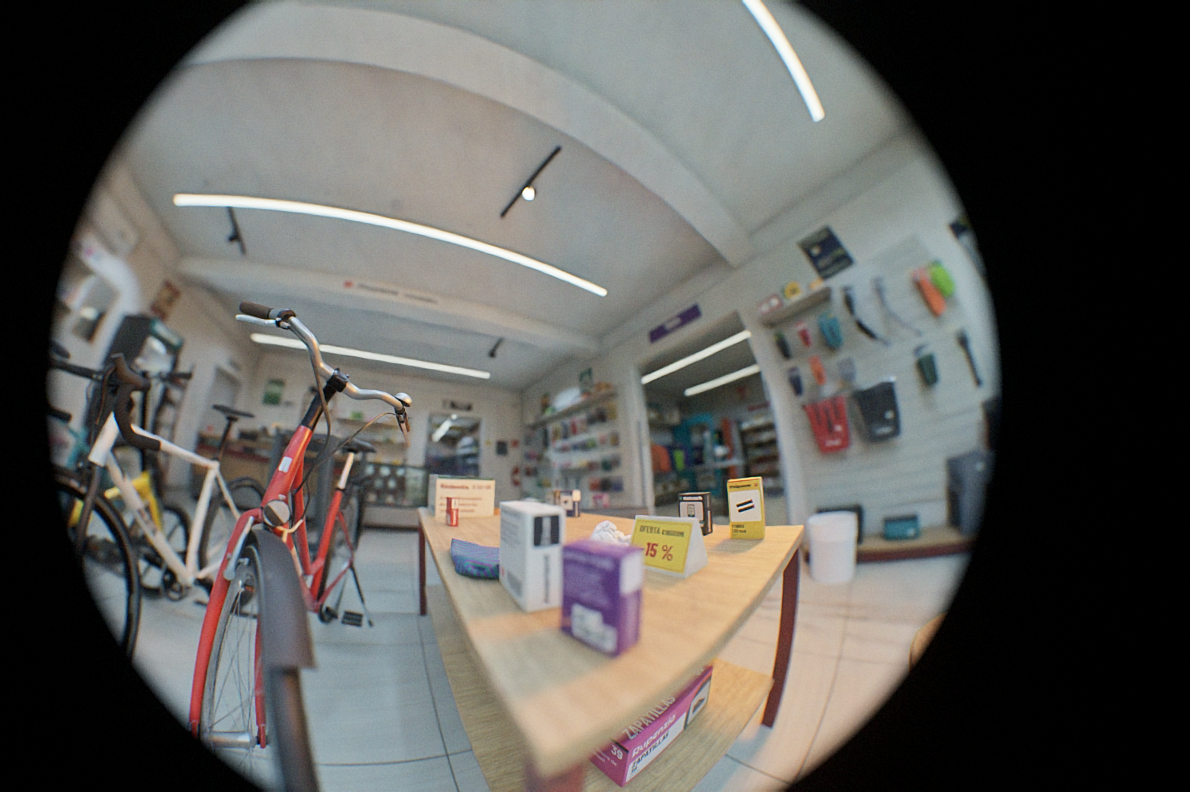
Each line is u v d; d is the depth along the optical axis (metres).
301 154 1.150
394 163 1.436
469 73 0.794
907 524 0.479
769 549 0.340
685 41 0.578
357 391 0.550
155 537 0.276
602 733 0.090
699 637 0.171
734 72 0.645
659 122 1.121
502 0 0.497
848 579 0.593
